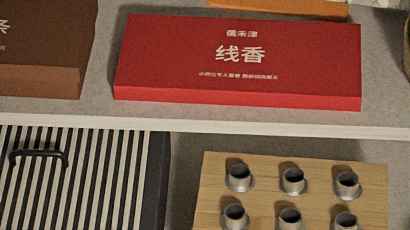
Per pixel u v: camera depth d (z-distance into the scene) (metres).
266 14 1.251
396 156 1.527
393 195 1.479
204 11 1.256
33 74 1.136
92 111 1.148
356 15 1.249
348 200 1.354
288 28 1.206
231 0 1.262
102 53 1.209
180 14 1.252
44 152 1.374
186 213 1.460
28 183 1.374
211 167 1.392
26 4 1.195
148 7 1.261
